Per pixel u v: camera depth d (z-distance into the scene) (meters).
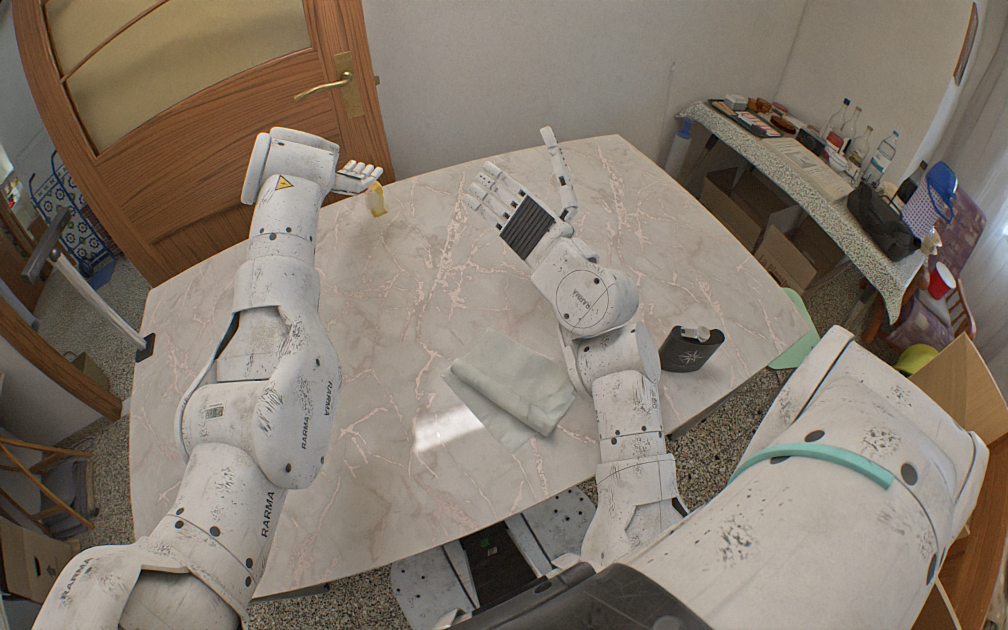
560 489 0.475
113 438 1.110
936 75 0.502
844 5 0.735
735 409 1.312
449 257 0.700
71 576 0.062
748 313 0.641
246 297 0.286
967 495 0.059
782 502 0.076
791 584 0.054
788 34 1.093
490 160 0.890
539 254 0.485
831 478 0.072
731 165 1.833
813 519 0.065
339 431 0.511
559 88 1.088
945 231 1.010
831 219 0.919
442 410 0.536
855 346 0.146
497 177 0.514
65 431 0.951
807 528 0.064
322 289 0.658
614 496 0.359
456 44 0.838
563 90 1.100
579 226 0.754
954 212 0.914
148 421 0.486
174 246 0.791
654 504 0.344
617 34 0.966
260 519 0.204
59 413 0.868
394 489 0.470
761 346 0.600
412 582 0.689
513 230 0.501
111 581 0.073
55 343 1.381
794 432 0.105
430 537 0.436
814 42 1.035
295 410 0.252
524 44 0.910
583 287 0.405
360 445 0.501
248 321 0.285
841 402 0.105
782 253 1.310
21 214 2.041
